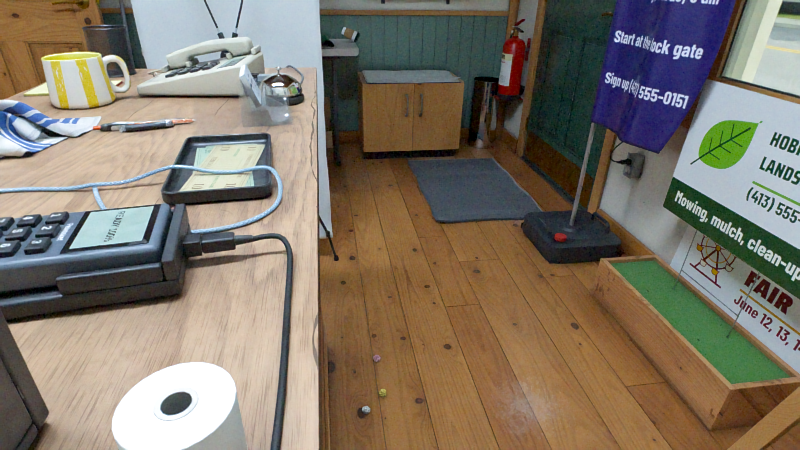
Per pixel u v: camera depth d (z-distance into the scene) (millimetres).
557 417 1369
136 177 517
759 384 1276
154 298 346
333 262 2077
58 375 279
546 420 1359
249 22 1603
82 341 305
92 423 251
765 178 1321
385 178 2931
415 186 2829
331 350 1595
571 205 2633
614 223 2250
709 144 1508
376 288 1911
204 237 381
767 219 1319
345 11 3084
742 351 1409
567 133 2706
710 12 1393
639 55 1676
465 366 1540
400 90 2976
